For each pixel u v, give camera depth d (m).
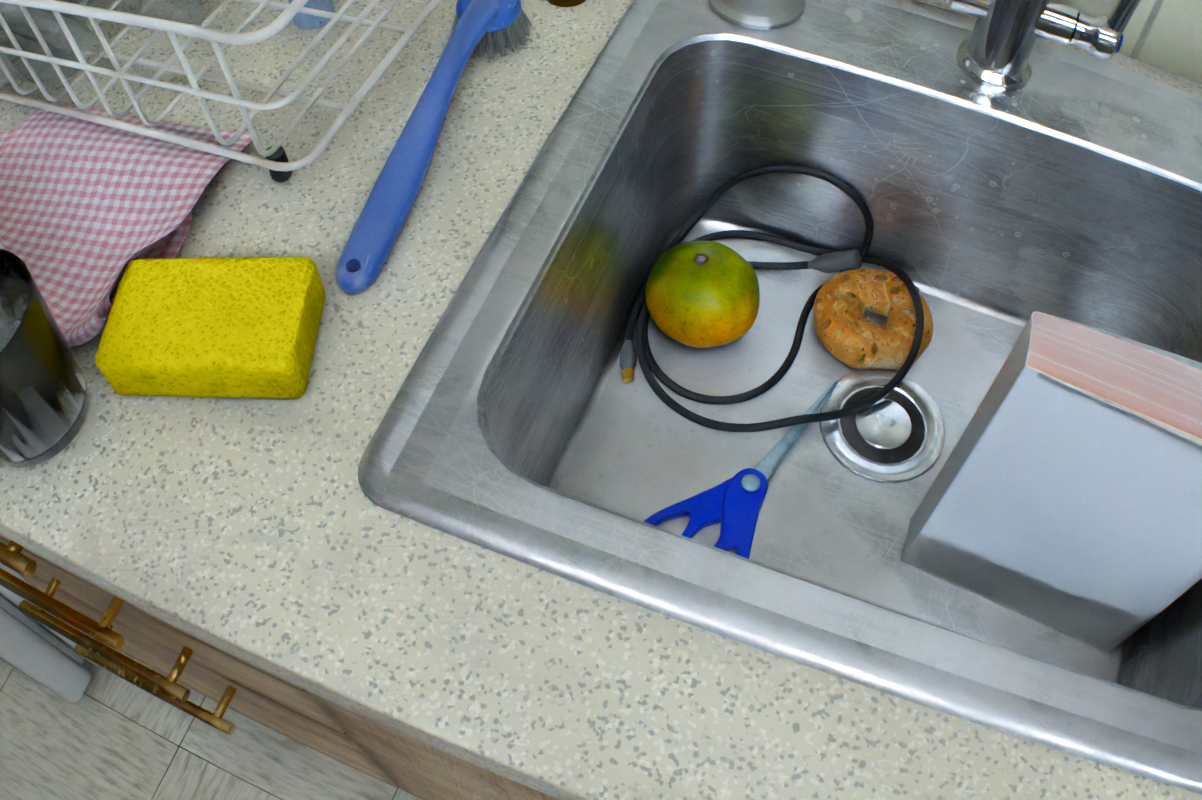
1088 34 0.575
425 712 0.424
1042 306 0.720
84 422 0.500
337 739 0.936
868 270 0.733
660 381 0.712
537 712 0.425
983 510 0.548
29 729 1.286
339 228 0.565
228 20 0.672
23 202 0.579
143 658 1.126
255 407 0.504
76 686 1.251
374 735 0.794
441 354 0.515
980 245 0.701
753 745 0.416
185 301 0.496
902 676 0.426
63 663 1.209
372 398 0.506
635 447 0.685
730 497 0.652
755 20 0.647
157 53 0.656
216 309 0.493
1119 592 0.543
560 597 0.452
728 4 0.654
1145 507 0.476
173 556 0.462
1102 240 0.651
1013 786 0.402
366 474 0.480
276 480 0.483
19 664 1.121
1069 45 0.656
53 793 1.240
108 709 1.306
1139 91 0.629
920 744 0.414
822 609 0.444
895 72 0.630
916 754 0.412
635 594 0.448
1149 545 0.497
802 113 0.676
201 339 0.484
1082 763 0.406
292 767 1.272
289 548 0.464
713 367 0.717
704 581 0.452
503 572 0.458
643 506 0.662
